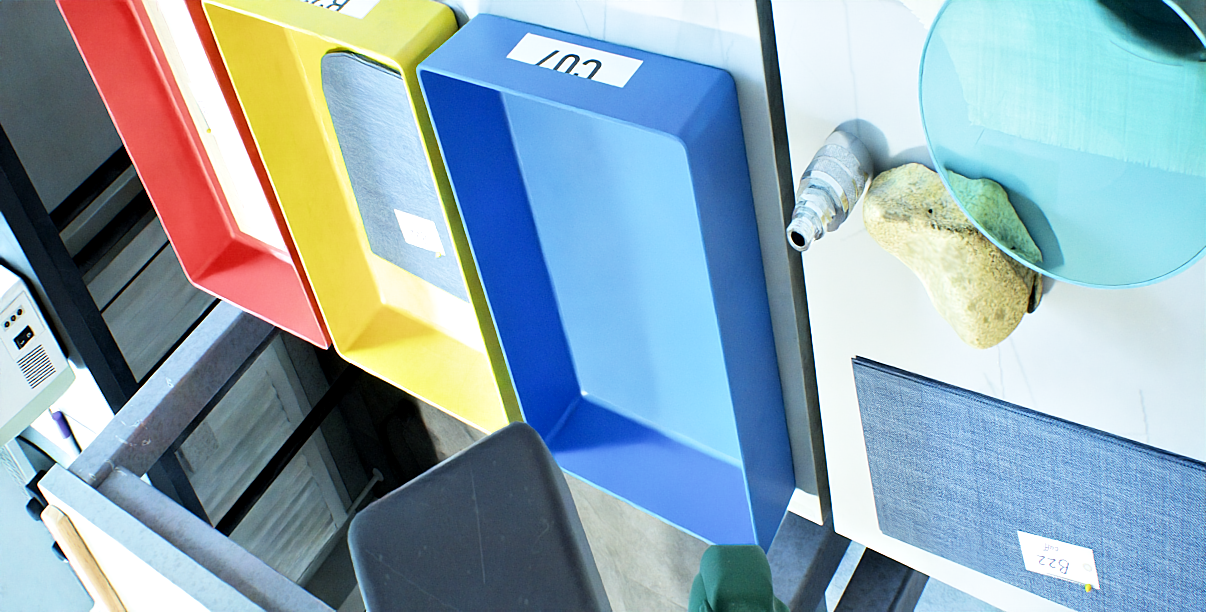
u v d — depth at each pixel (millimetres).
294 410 3102
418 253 1023
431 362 1064
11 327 1766
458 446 3048
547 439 976
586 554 142
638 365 923
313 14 854
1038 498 734
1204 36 392
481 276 875
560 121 821
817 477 870
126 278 2638
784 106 695
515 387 933
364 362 1085
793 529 939
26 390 1811
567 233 886
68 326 1809
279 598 1028
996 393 715
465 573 134
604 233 859
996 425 722
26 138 2372
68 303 1801
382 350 1088
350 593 3377
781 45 672
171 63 1111
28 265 1747
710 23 695
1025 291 627
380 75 913
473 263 896
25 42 2331
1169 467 659
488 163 854
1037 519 744
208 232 1226
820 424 855
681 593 2751
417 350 1076
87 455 1184
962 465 759
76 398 1981
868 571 925
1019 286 625
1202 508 660
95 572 1192
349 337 1103
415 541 135
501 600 132
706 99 688
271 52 964
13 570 2696
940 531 807
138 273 2597
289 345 3194
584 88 721
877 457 806
